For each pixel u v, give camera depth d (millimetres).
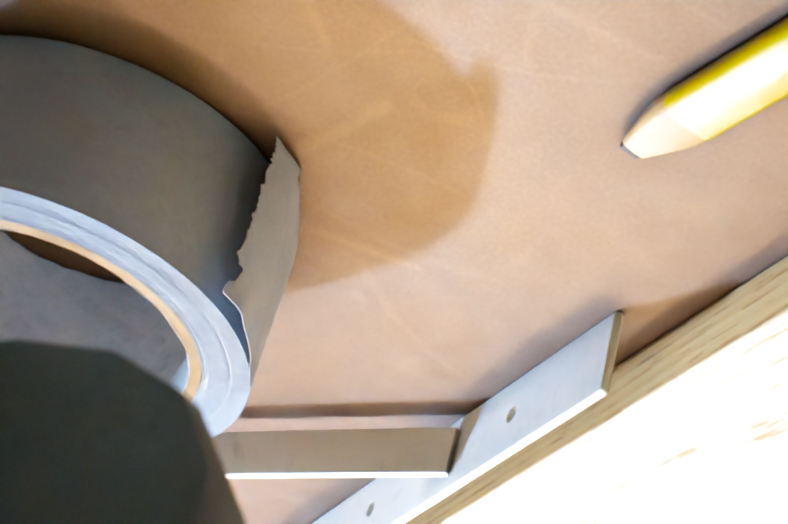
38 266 457
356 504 518
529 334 434
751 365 390
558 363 432
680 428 418
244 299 374
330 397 483
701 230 385
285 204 393
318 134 390
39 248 456
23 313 448
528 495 462
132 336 447
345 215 412
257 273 381
